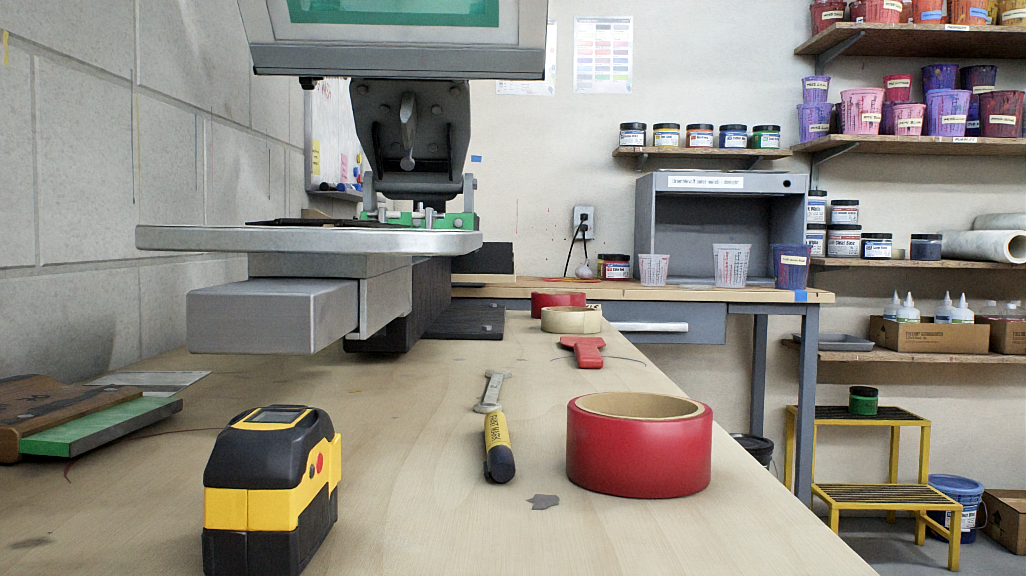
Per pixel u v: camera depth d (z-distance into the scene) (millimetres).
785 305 2427
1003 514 2807
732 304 2426
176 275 1055
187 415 681
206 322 497
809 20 2937
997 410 3053
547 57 2938
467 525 438
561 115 2956
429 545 409
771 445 2571
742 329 3021
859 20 2810
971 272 3012
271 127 1457
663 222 2934
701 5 2930
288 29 1081
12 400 609
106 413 607
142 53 949
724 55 2944
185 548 400
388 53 1100
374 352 966
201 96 1129
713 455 586
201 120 1131
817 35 2702
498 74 1124
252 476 353
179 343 1069
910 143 2627
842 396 3044
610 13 2929
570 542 416
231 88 1248
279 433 364
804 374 2444
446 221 1359
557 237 2990
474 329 1217
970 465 3068
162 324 1015
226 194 1234
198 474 520
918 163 2979
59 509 451
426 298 1151
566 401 765
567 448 525
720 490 506
